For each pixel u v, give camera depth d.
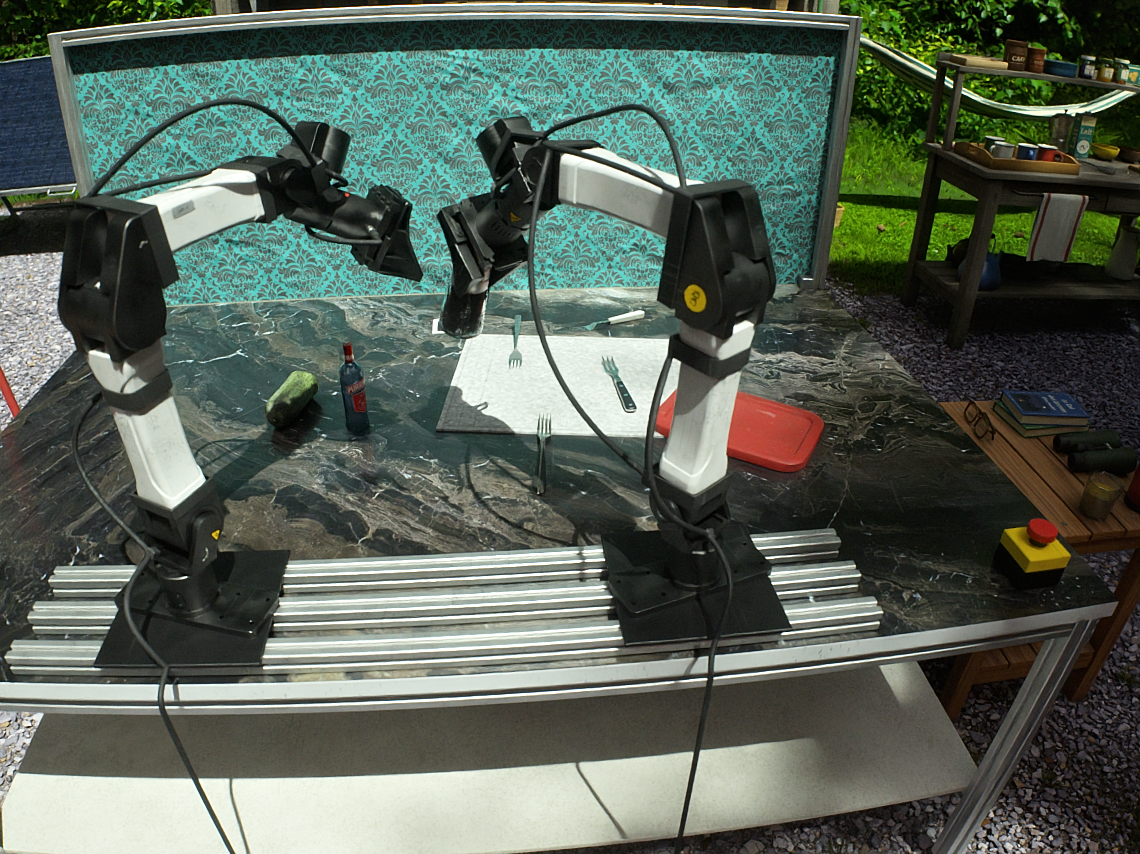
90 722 1.313
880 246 4.384
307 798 1.217
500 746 1.324
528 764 1.293
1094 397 2.938
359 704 0.890
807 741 1.329
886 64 4.485
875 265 4.107
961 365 3.162
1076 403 1.667
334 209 0.937
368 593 0.976
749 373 1.506
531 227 0.825
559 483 1.189
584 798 1.236
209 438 1.282
